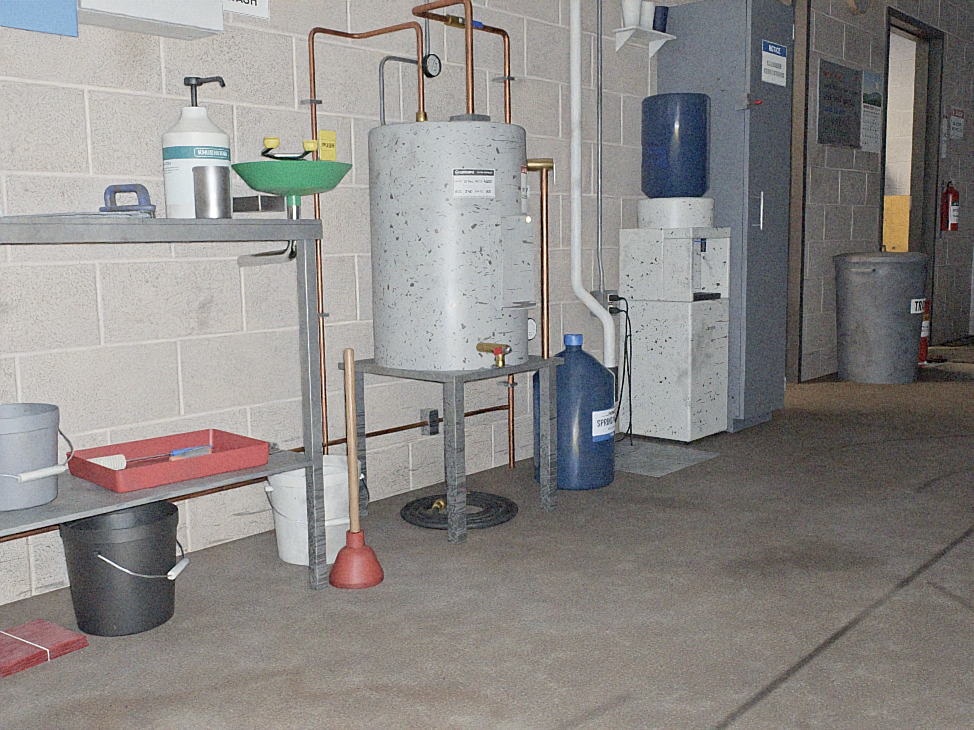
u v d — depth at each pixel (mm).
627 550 2508
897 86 7816
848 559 2411
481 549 2536
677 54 3975
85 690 1767
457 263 2567
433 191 2544
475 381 3343
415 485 3161
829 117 5345
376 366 2708
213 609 2150
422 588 2258
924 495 2987
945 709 1645
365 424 2980
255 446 2145
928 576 2283
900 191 7880
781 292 4119
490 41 3276
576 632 1992
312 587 2264
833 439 3825
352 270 2897
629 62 3896
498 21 3299
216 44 2504
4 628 2062
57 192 2226
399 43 2972
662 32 3905
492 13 3273
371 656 1892
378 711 1670
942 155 6848
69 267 2259
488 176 2566
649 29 3788
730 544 2544
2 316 2155
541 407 2848
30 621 2038
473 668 1832
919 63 6747
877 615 2054
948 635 1947
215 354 2568
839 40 5400
